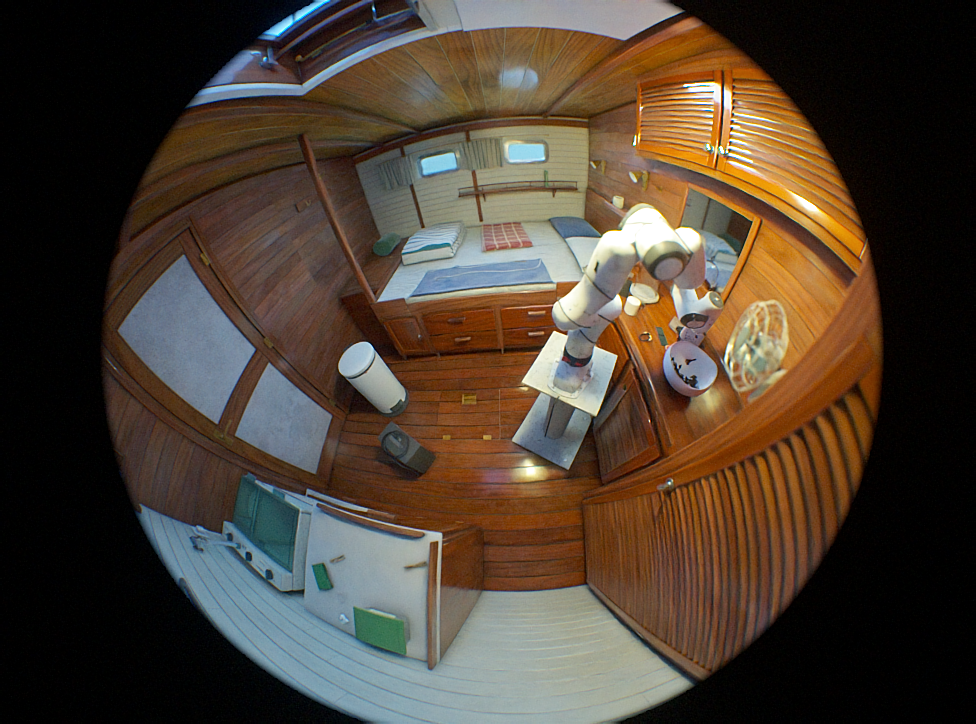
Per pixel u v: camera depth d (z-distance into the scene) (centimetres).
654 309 98.7
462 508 124.6
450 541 57.5
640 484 51.0
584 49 28.2
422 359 211.9
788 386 12.4
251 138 29.6
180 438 31.0
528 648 29.8
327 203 93.9
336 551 44.6
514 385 182.0
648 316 96.0
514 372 190.2
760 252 39.0
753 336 20.7
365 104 59.2
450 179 196.5
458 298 155.0
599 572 64.4
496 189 199.2
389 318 169.1
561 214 225.8
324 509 52.2
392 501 128.9
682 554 24.8
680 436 58.0
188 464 31.4
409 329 176.7
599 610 47.5
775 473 11.2
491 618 52.8
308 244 131.8
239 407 74.3
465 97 85.8
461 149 164.3
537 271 158.4
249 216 71.2
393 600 35.6
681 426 60.1
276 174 80.3
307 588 32.0
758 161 16.1
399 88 54.5
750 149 16.3
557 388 89.0
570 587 81.0
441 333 179.7
